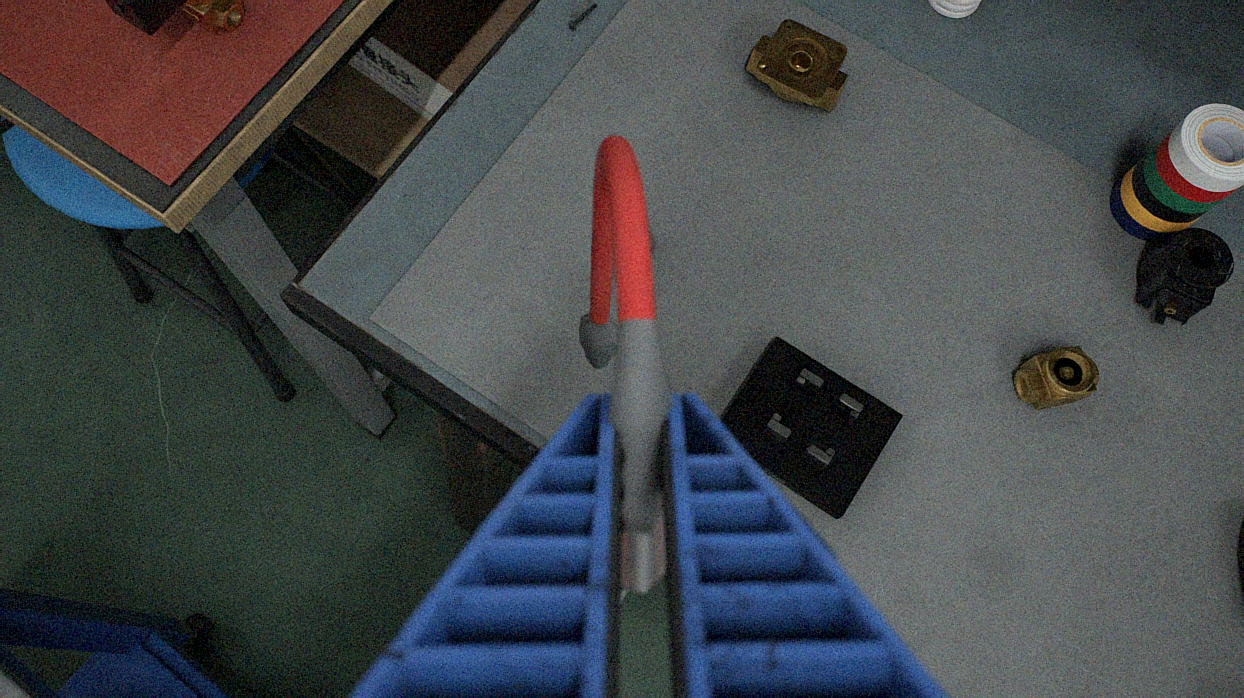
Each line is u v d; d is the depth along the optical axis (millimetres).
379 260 680
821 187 710
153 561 1386
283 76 721
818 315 679
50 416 1443
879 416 644
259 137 728
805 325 677
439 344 660
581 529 129
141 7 650
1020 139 730
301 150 1206
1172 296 662
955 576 628
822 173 714
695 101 728
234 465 1432
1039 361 649
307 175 1387
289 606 1375
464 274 677
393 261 680
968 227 705
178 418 1450
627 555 158
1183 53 762
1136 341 684
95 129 699
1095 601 627
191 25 729
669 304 677
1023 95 744
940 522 638
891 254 696
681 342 669
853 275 690
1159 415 668
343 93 1426
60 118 702
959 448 654
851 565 627
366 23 765
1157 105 747
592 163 708
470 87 725
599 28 746
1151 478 654
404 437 1456
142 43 722
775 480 642
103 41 721
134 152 694
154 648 1155
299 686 1343
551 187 701
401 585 1390
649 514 152
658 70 735
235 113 708
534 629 110
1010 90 745
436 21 1318
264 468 1433
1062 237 706
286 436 1449
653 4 753
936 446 654
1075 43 761
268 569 1389
